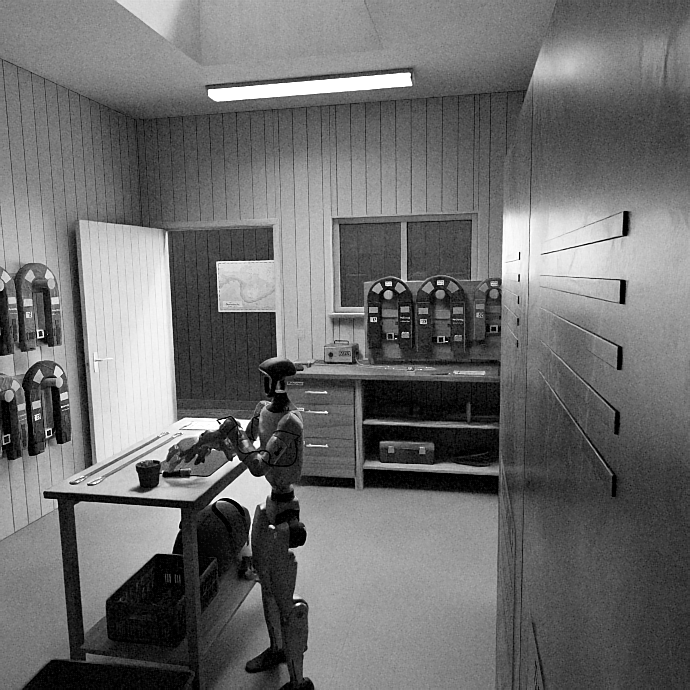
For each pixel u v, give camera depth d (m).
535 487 0.427
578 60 0.273
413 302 4.581
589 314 0.243
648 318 0.163
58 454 4.159
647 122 0.166
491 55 3.698
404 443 4.394
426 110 4.589
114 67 3.802
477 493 4.303
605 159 0.217
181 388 7.224
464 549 3.440
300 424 2.107
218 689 2.311
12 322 3.514
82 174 4.389
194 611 2.108
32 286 3.826
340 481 4.597
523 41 3.480
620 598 0.190
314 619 2.768
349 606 2.871
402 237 4.793
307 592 3.004
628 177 0.185
